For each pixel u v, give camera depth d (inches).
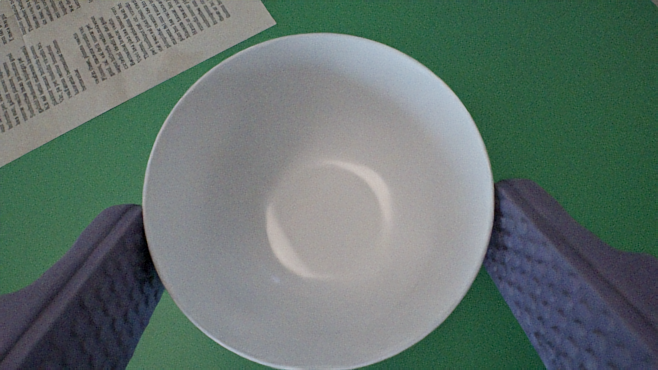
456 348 5.15
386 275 5.06
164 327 5.29
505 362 5.09
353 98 4.85
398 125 4.84
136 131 6.19
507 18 6.73
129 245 3.15
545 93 6.27
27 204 5.85
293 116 5.21
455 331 5.22
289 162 5.64
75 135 6.18
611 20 6.69
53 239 5.68
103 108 6.31
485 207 3.44
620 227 5.60
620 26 6.65
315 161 5.68
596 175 5.84
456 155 4.03
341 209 5.47
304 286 5.14
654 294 2.14
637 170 5.86
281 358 3.12
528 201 3.17
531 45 6.55
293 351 3.41
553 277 2.60
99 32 6.76
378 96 4.62
